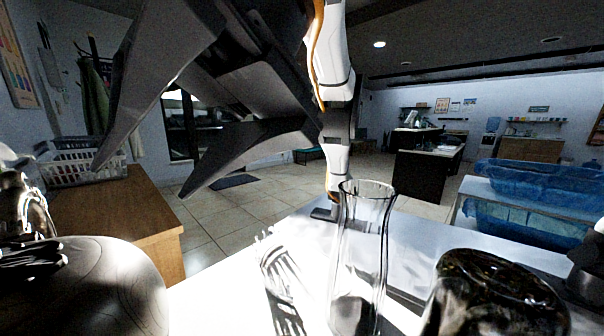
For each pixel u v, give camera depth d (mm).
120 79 117
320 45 247
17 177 143
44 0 1987
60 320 78
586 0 1606
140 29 70
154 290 118
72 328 79
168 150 3053
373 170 4609
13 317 73
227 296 297
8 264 89
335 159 440
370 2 1975
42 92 1269
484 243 531
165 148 3019
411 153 2885
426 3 1709
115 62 114
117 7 2204
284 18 118
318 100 352
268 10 112
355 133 368
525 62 3697
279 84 98
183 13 63
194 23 65
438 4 1718
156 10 64
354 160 5713
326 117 366
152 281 120
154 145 2909
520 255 486
